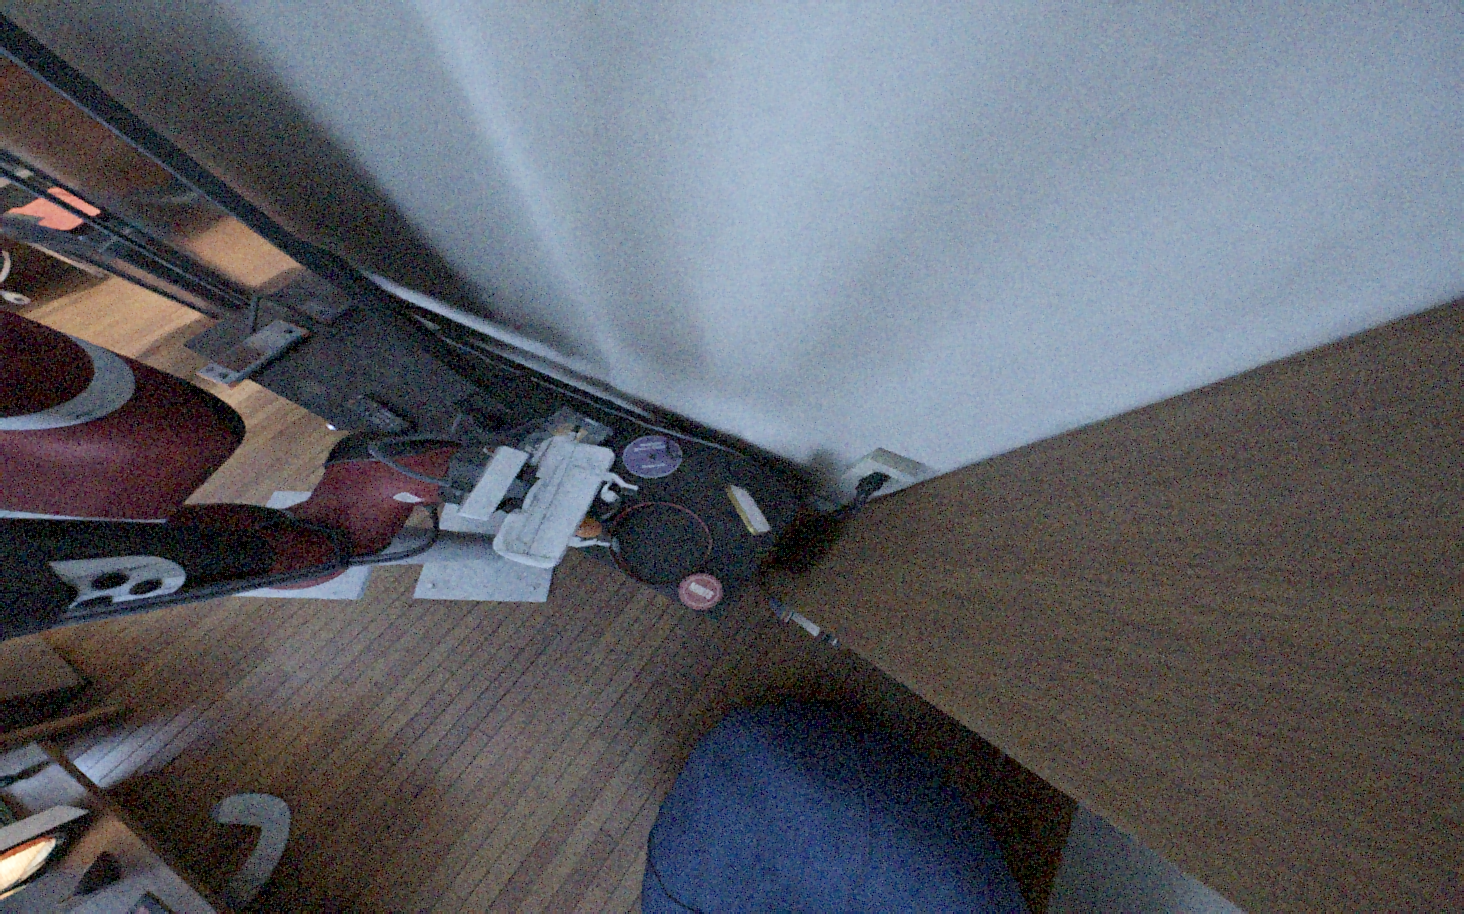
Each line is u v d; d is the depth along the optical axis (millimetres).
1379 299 163
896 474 491
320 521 333
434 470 360
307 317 715
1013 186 183
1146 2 123
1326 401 152
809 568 680
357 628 1035
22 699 874
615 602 1059
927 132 179
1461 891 74
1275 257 165
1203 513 163
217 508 466
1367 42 113
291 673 990
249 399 1357
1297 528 133
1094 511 215
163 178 265
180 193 283
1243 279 177
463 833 855
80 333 1496
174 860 745
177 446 329
